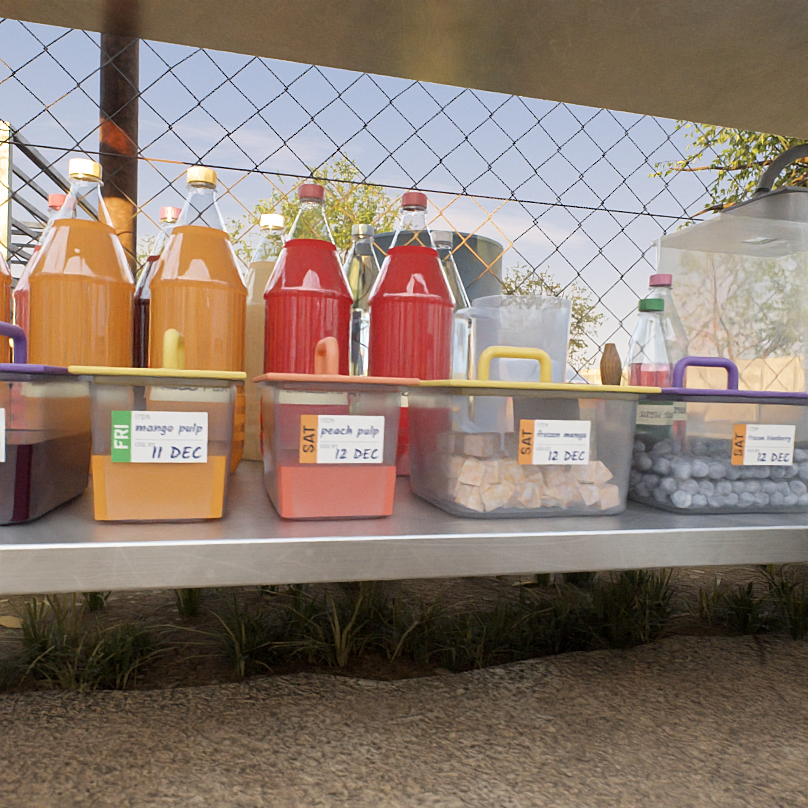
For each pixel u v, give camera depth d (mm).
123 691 601
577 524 468
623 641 730
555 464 499
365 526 438
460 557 423
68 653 639
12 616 784
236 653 657
